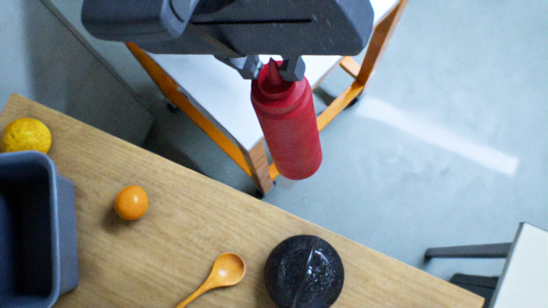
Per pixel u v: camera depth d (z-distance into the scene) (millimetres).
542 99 1845
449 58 1870
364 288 885
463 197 1793
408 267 889
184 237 900
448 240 1770
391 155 1817
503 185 1798
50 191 778
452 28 1888
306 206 1791
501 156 1814
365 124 1835
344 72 1865
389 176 1806
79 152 924
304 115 518
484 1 1903
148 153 923
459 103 1844
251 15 407
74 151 924
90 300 884
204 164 1816
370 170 1809
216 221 904
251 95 519
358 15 388
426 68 1865
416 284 885
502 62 1867
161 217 905
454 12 1897
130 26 327
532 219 1780
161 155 1822
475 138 1825
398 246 1768
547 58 1868
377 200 1793
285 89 489
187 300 873
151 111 1847
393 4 1058
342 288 885
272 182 1745
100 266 893
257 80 507
